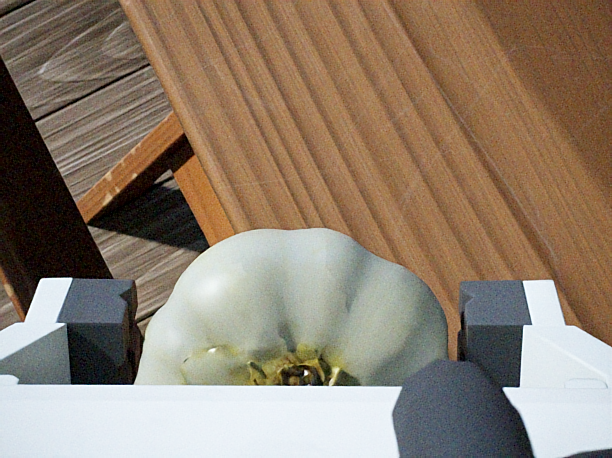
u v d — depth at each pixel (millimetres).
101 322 233
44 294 241
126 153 1153
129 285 244
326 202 374
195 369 226
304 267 228
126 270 1139
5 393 198
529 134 376
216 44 381
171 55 380
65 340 233
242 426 190
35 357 227
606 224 372
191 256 1140
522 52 379
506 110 377
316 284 227
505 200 373
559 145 375
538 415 192
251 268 227
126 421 191
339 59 379
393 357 227
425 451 81
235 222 374
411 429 85
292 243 231
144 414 193
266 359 226
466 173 374
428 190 374
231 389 199
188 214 1145
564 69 378
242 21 381
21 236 524
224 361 226
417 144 376
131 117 1157
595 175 374
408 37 380
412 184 374
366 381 228
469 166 375
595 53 378
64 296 240
